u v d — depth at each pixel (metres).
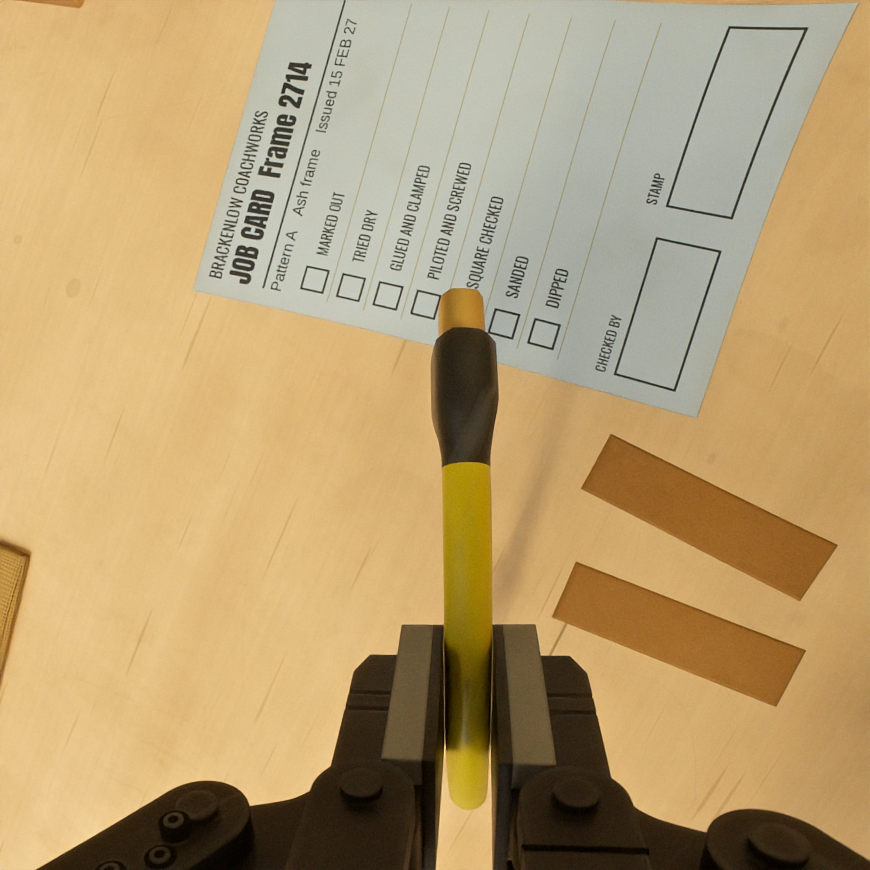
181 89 0.325
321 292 0.308
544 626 0.286
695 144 0.248
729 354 0.251
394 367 0.301
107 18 0.336
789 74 0.235
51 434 0.366
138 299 0.342
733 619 0.258
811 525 0.246
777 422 0.247
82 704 0.372
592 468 0.274
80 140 0.347
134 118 0.335
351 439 0.310
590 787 0.076
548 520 0.282
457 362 0.110
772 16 0.236
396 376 0.301
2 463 0.378
